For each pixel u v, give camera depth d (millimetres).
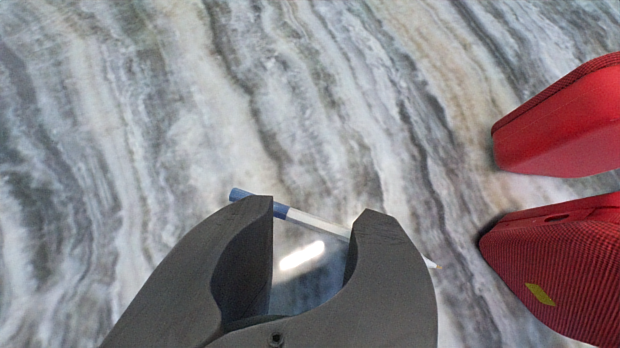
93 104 195
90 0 226
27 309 152
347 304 68
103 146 185
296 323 62
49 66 203
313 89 208
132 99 198
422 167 191
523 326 161
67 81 200
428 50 226
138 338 56
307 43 222
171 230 169
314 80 211
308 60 216
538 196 188
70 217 169
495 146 183
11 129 186
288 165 187
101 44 212
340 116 201
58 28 215
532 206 186
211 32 221
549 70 225
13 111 190
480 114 208
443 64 221
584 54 232
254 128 195
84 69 204
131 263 162
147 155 184
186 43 216
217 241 87
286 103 203
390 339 60
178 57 212
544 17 244
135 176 179
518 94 215
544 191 190
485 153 197
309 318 63
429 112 206
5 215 168
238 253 96
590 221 104
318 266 166
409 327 63
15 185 174
